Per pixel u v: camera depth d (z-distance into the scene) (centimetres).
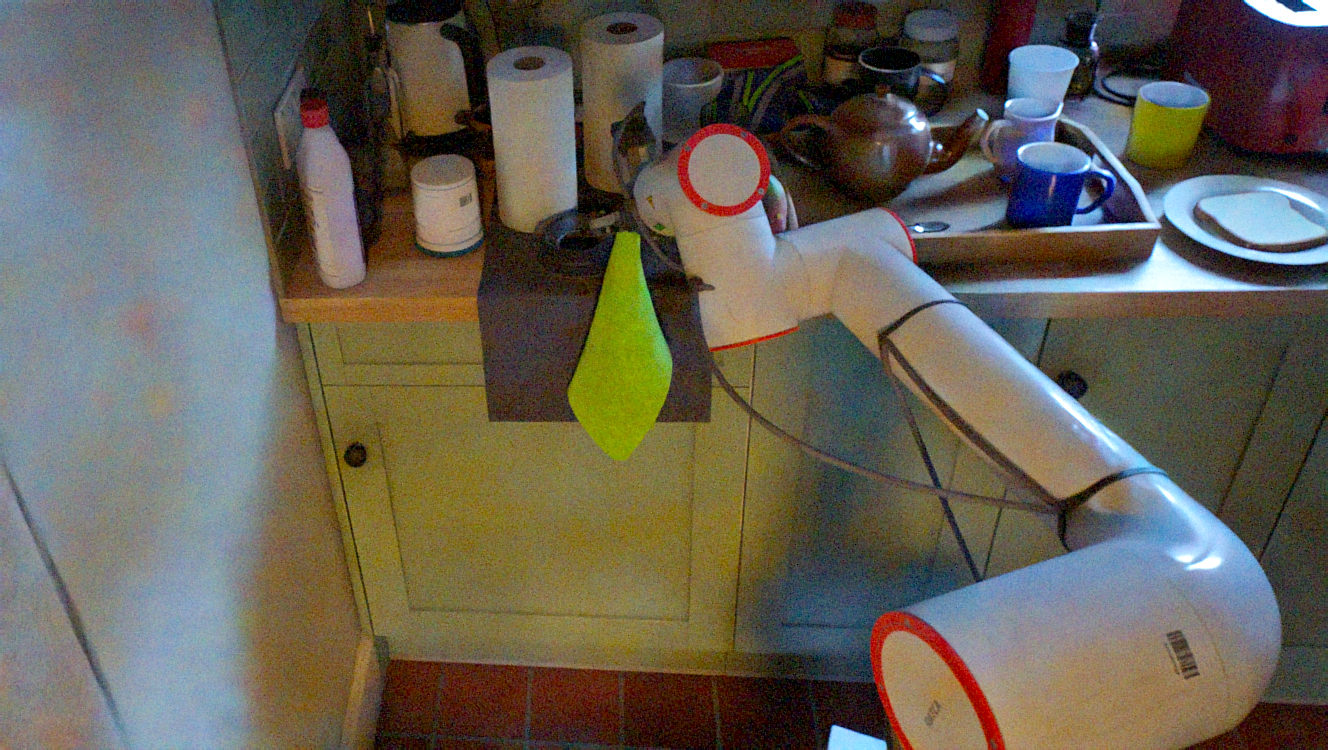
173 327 113.3
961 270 137.2
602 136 156.8
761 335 93.5
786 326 94.0
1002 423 78.8
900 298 89.3
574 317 142.9
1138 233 133.2
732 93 166.2
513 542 176.6
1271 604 64.1
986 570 164.8
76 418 92.6
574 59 189.5
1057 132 156.6
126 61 103.4
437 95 172.3
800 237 96.4
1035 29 175.8
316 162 138.7
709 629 180.7
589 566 177.3
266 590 141.9
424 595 187.1
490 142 163.0
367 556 182.2
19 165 84.4
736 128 94.6
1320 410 140.8
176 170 114.8
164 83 112.1
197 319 119.9
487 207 162.0
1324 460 145.1
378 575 184.5
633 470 164.2
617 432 138.4
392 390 160.7
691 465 162.0
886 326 89.2
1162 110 146.0
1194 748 176.6
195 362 119.1
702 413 149.0
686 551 172.3
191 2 119.7
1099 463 73.3
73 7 93.3
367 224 154.4
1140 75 172.0
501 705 196.9
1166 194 141.6
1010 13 165.3
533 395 151.2
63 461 90.3
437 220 149.9
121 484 100.8
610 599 181.1
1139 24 173.2
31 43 86.4
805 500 162.8
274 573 145.3
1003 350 82.8
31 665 83.7
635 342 130.3
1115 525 70.6
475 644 201.8
